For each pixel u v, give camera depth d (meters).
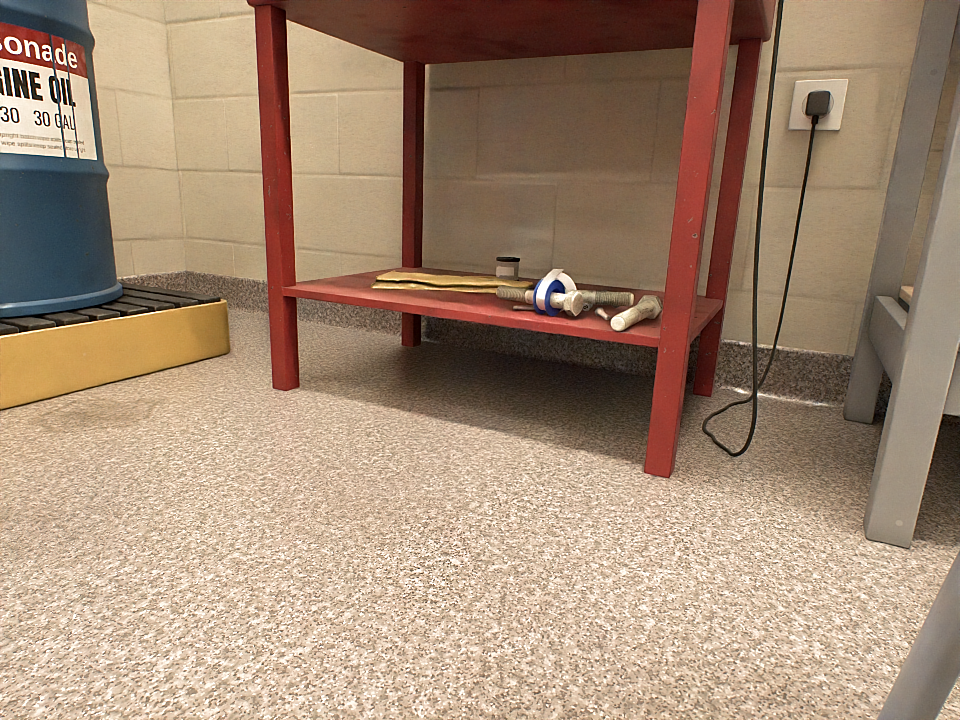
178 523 0.692
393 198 1.569
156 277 1.879
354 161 1.600
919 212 1.087
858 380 1.101
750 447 0.980
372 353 1.456
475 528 0.707
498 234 1.459
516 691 0.476
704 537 0.708
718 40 0.718
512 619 0.557
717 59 0.723
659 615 0.571
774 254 1.205
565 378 1.318
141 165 1.791
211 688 0.467
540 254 1.423
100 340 1.128
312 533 0.683
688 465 0.903
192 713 0.444
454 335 1.565
